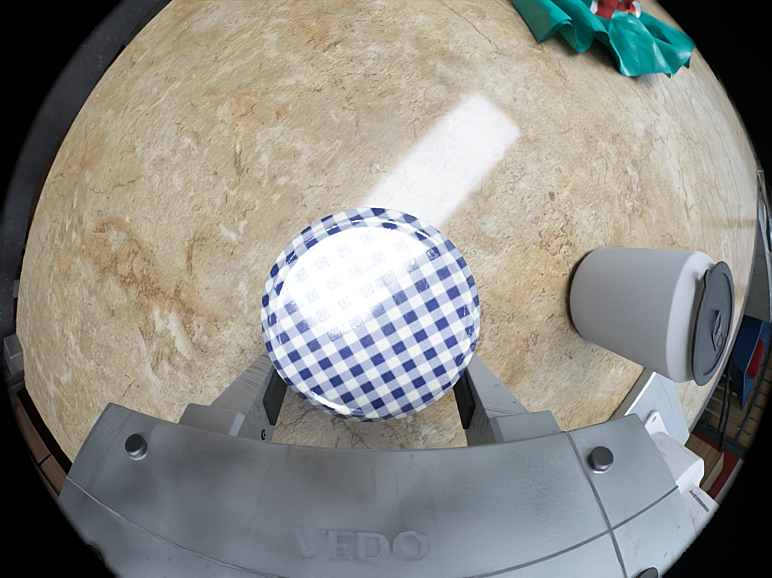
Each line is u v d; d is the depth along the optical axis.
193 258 0.165
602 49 0.159
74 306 0.160
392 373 0.092
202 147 0.156
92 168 0.147
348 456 0.052
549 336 0.185
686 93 0.166
